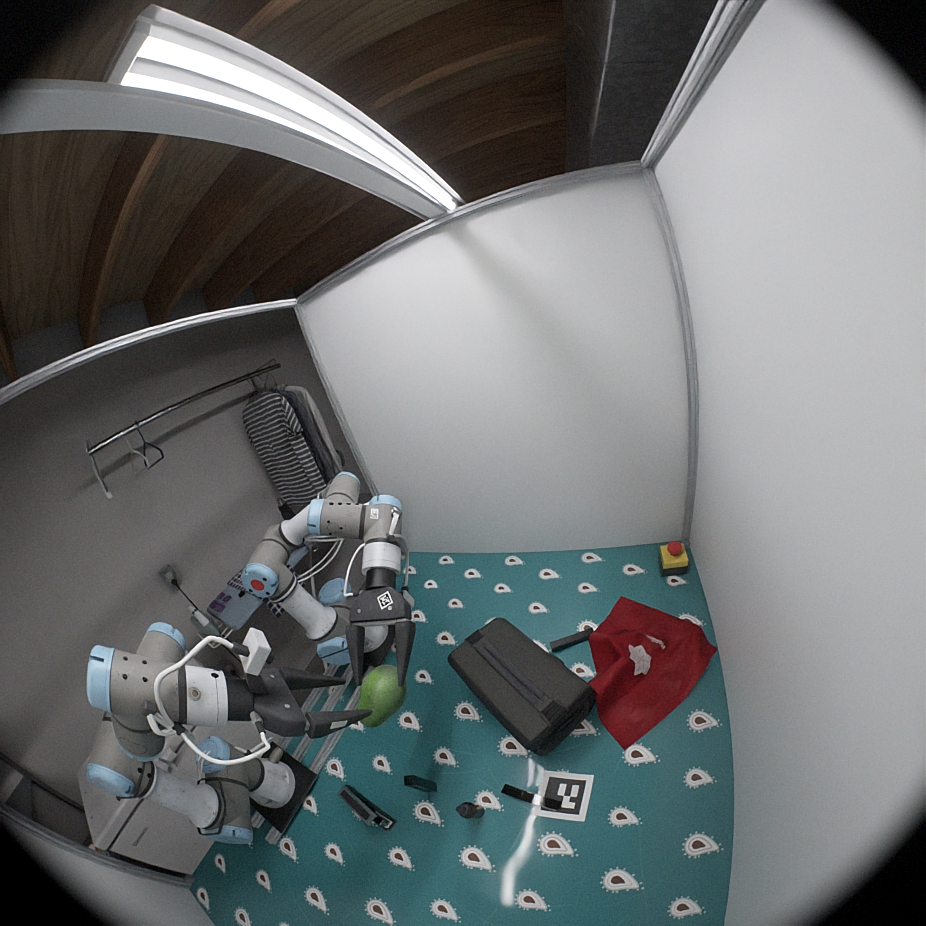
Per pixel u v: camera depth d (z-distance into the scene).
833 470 0.158
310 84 0.217
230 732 0.658
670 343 0.537
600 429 0.684
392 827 0.292
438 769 0.407
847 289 0.093
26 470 0.402
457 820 0.299
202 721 0.147
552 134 0.837
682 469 0.652
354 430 0.932
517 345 0.657
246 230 0.998
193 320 0.475
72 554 0.566
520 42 0.253
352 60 0.322
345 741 0.488
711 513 0.536
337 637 0.558
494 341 0.670
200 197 0.598
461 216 0.542
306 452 1.464
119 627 0.684
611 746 0.360
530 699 0.377
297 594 0.525
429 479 0.926
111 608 0.678
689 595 0.578
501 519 0.911
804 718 0.117
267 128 0.143
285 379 1.910
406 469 0.937
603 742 0.374
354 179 0.306
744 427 0.358
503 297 0.614
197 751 0.119
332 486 0.556
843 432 0.140
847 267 0.084
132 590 0.806
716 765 0.230
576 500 0.796
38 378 0.172
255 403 1.402
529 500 0.845
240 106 0.191
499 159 0.966
